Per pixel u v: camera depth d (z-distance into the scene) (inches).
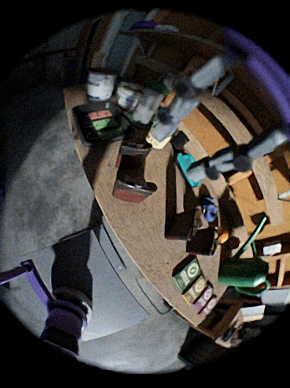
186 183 18.15
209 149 22.11
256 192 15.96
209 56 6.31
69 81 68.42
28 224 26.38
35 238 26.20
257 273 7.67
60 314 3.23
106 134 15.38
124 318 8.35
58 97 53.85
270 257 11.44
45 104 46.42
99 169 13.24
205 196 17.90
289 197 8.87
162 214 14.42
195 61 9.90
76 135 13.51
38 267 7.06
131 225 12.36
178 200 16.32
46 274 7.25
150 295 35.27
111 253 37.42
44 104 46.00
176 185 17.24
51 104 48.85
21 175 29.82
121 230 11.71
